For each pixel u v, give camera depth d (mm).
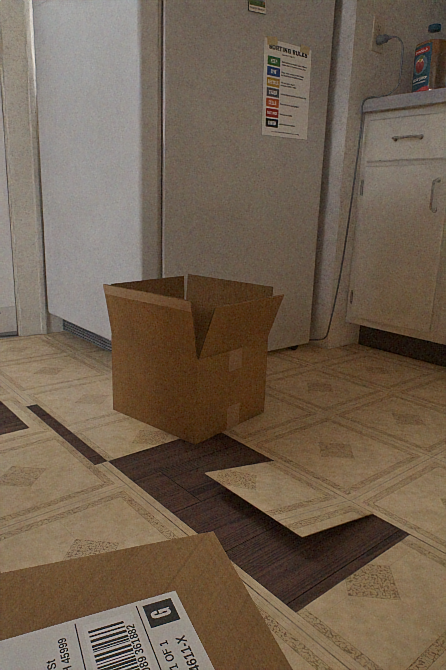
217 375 1218
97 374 1662
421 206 1767
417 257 1803
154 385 1260
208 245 1628
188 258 1589
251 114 1627
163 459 1132
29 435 1219
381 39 1827
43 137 1874
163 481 1043
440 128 1682
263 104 1648
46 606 380
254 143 1660
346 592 756
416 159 1762
